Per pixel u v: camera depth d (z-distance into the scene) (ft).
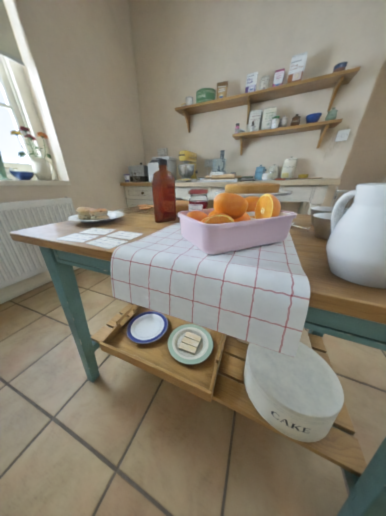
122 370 2.998
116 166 7.343
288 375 1.810
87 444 2.227
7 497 1.915
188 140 7.725
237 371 2.244
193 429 2.316
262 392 1.750
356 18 5.020
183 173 6.945
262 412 1.824
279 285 0.870
